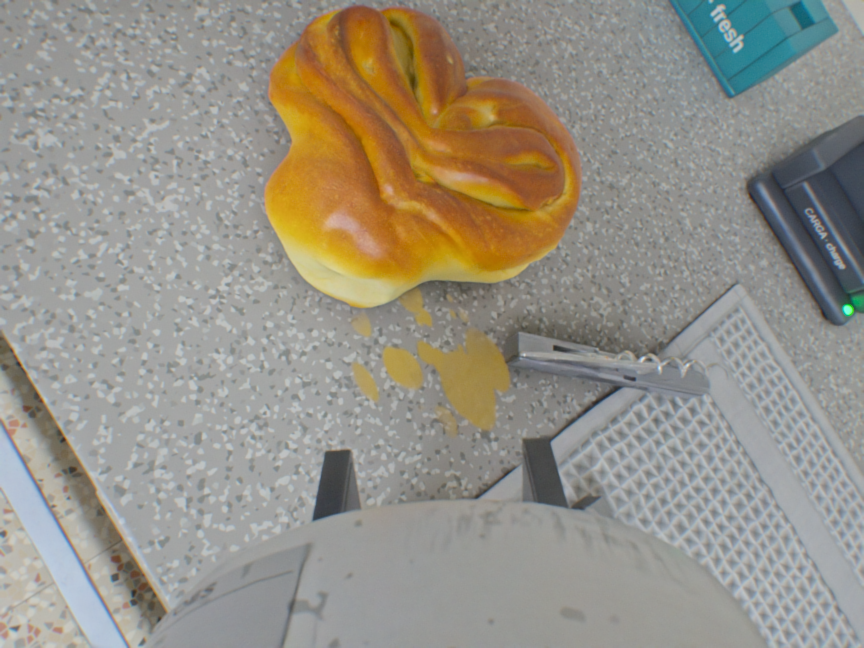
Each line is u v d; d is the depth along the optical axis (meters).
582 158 0.366
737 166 0.422
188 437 0.243
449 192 0.266
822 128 0.474
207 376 0.252
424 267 0.270
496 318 0.314
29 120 0.249
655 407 0.337
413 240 0.259
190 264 0.260
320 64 0.267
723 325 0.374
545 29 0.381
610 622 0.056
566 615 0.056
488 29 0.362
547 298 0.330
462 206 0.267
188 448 0.242
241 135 0.284
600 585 0.060
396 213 0.257
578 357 0.297
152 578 0.227
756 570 0.336
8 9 0.257
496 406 0.301
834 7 0.528
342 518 0.071
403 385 0.284
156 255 0.256
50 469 0.990
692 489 0.333
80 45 0.265
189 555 0.233
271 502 0.249
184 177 0.269
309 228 0.254
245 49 0.296
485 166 0.272
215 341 0.256
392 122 0.262
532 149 0.285
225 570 0.070
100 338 0.240
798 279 0.417
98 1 0.273
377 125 0.259
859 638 0.354
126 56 0.272
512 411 0.304
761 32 0.400
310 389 0.267
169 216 0.262
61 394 0.230
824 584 0.353
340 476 0.095
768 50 0.402
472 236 0.270
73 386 0.232
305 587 0.061
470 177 0.271
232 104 0.286
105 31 0.271
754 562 0.337
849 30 0.528
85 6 0.270
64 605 0.953
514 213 0.286
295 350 0.269
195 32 0.288
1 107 0.246
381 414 0.277
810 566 0.353
